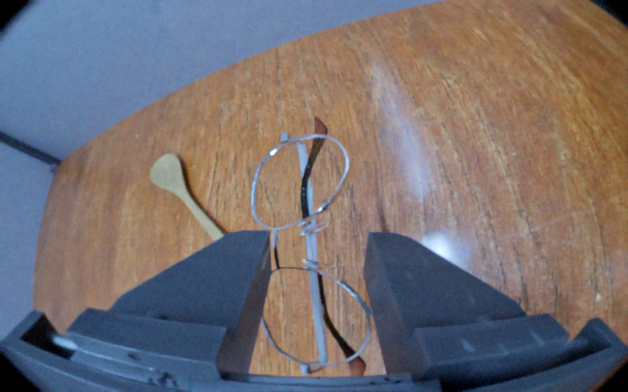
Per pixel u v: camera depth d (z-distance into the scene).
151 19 0.329
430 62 0.292
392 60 0.313
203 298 0.079
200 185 0.344
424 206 0.234
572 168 0.193
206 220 0.298
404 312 0.075
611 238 0.159
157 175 0.377
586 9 0.232
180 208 0.342
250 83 0.395
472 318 0.070
